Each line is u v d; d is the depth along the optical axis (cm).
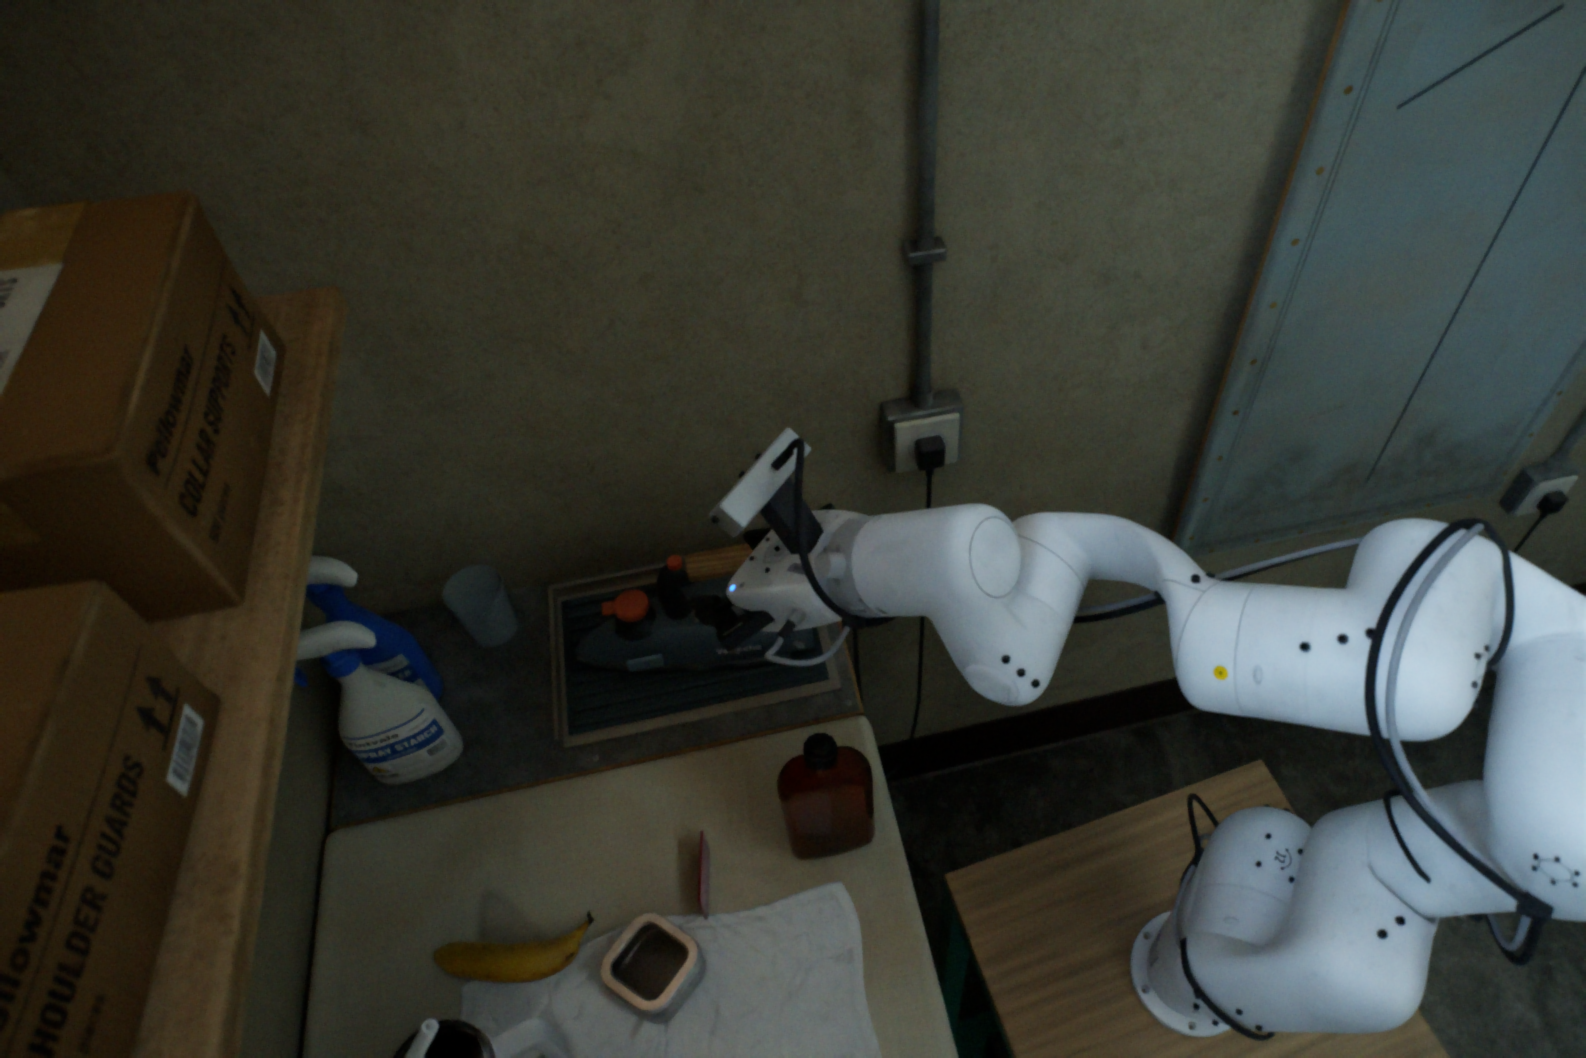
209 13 76.4
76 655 47.4
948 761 208.9
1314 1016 69.2
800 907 105.4
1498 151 112.4
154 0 74.9
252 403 69.8
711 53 88.2
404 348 103.0
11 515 53.6
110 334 58.0
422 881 106.9
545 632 128.4
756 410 121.9
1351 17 96.1
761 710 121.7
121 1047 46.2
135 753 50.0
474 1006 99.0
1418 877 66.3
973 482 142.6
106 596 50.0
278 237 90.9
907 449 127.6
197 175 85.1
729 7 85.6
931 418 125.1
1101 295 121.6
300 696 114.4
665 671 123.1
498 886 106.6
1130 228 114.9
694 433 122.2
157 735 52.0
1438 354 137.9
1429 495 166.1
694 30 86.4
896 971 101.6
